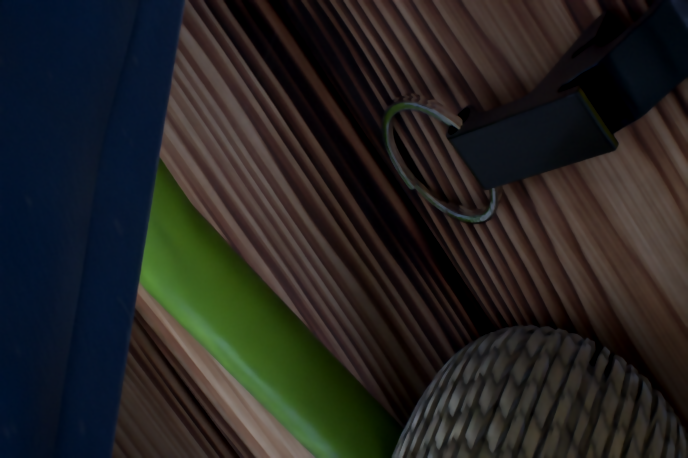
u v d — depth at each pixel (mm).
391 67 358
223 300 372
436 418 370
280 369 385
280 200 399
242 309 376
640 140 338
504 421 358
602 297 368
